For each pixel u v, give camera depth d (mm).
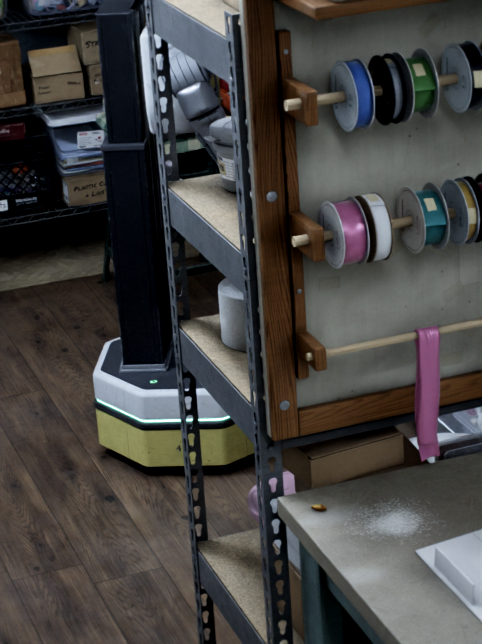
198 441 3507
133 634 4380
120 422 5148
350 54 2821
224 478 5098
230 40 2787
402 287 2987
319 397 3002
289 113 2769
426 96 2742
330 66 2816
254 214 2864
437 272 3000
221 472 5133
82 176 6561
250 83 2767
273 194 2836
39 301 6448
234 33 2771
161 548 4755
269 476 3047
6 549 4805
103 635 4385
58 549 4786
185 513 4923
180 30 3029
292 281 2897
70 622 4449
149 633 4380
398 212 2886
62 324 6234
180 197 3225
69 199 6566
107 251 6536
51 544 4813
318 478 3119
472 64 2748
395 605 2690
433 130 2912
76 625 4435
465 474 3058
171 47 4773
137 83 4882
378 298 2979
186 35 3003
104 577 4637
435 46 2865
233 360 3220
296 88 2722
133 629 4401
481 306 3050
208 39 2897
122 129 4929
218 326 3370
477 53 2759
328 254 2834
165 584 4585
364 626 2853
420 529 2894
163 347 5162
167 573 4635
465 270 3017
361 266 2949
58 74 6614
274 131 2804
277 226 2859
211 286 6480
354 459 3141
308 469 3115
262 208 2840
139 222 5008
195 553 3556
